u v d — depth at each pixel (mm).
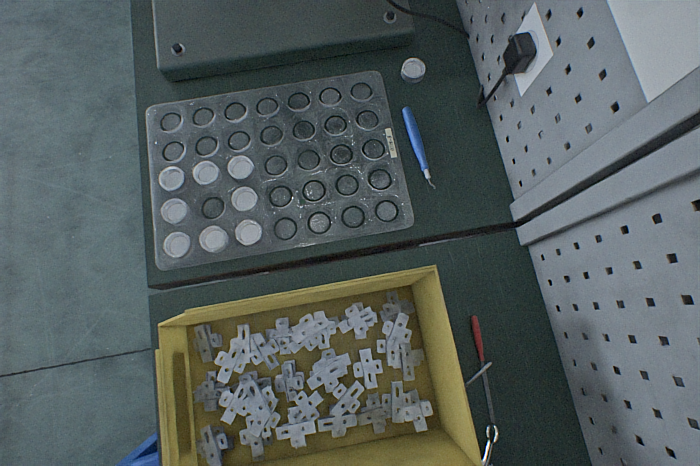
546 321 515
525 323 515
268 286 526
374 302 517
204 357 484
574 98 392
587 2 352
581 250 423
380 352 476
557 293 486
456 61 606
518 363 503
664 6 279
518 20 466
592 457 472
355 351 503
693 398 314
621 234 361
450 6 630
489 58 554
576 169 392
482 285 526
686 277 301
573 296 453
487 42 552
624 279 367
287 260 534
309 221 547
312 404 456
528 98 474
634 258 350
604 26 338
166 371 436
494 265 533
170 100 591
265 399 457
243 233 538
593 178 384
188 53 568
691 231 290
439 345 415
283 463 454
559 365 503
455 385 377
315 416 460
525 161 506
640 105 315
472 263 533
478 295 523
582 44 368
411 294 520
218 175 549
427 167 550
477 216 548
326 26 578
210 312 389
